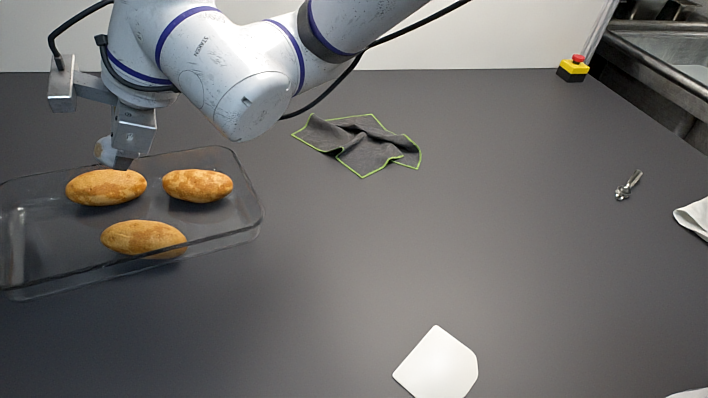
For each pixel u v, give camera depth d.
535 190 1.029
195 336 0.648
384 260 0.806
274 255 0.782
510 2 1.396
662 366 0.711
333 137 1.077
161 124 1.040
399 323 0.709
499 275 0.814
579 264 0.863
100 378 0.587
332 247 0.814
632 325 0.766
